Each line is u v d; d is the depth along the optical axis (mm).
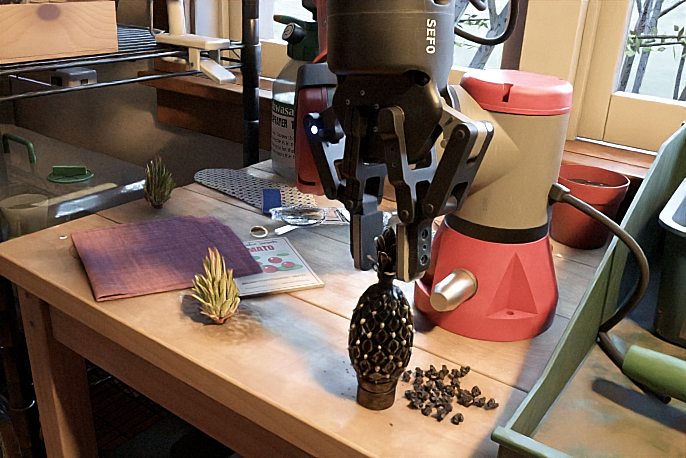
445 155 356
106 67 1333
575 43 806
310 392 460
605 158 796
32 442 804
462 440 421
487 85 484
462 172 359
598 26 824
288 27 834
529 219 514
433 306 508
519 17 880
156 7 1165
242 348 507
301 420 434
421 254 393
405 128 373
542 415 435
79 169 952
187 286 591
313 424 429
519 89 474
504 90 484
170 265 623
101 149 1429
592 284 462
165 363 513
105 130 1399
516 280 529
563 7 800
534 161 494
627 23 814
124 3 1241
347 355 505
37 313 662
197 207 780
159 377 572
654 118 816
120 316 541
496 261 521
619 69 842
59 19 735
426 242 395
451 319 540
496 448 415
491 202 509
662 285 527
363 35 349
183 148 1262
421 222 384
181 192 826
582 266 680
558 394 462
